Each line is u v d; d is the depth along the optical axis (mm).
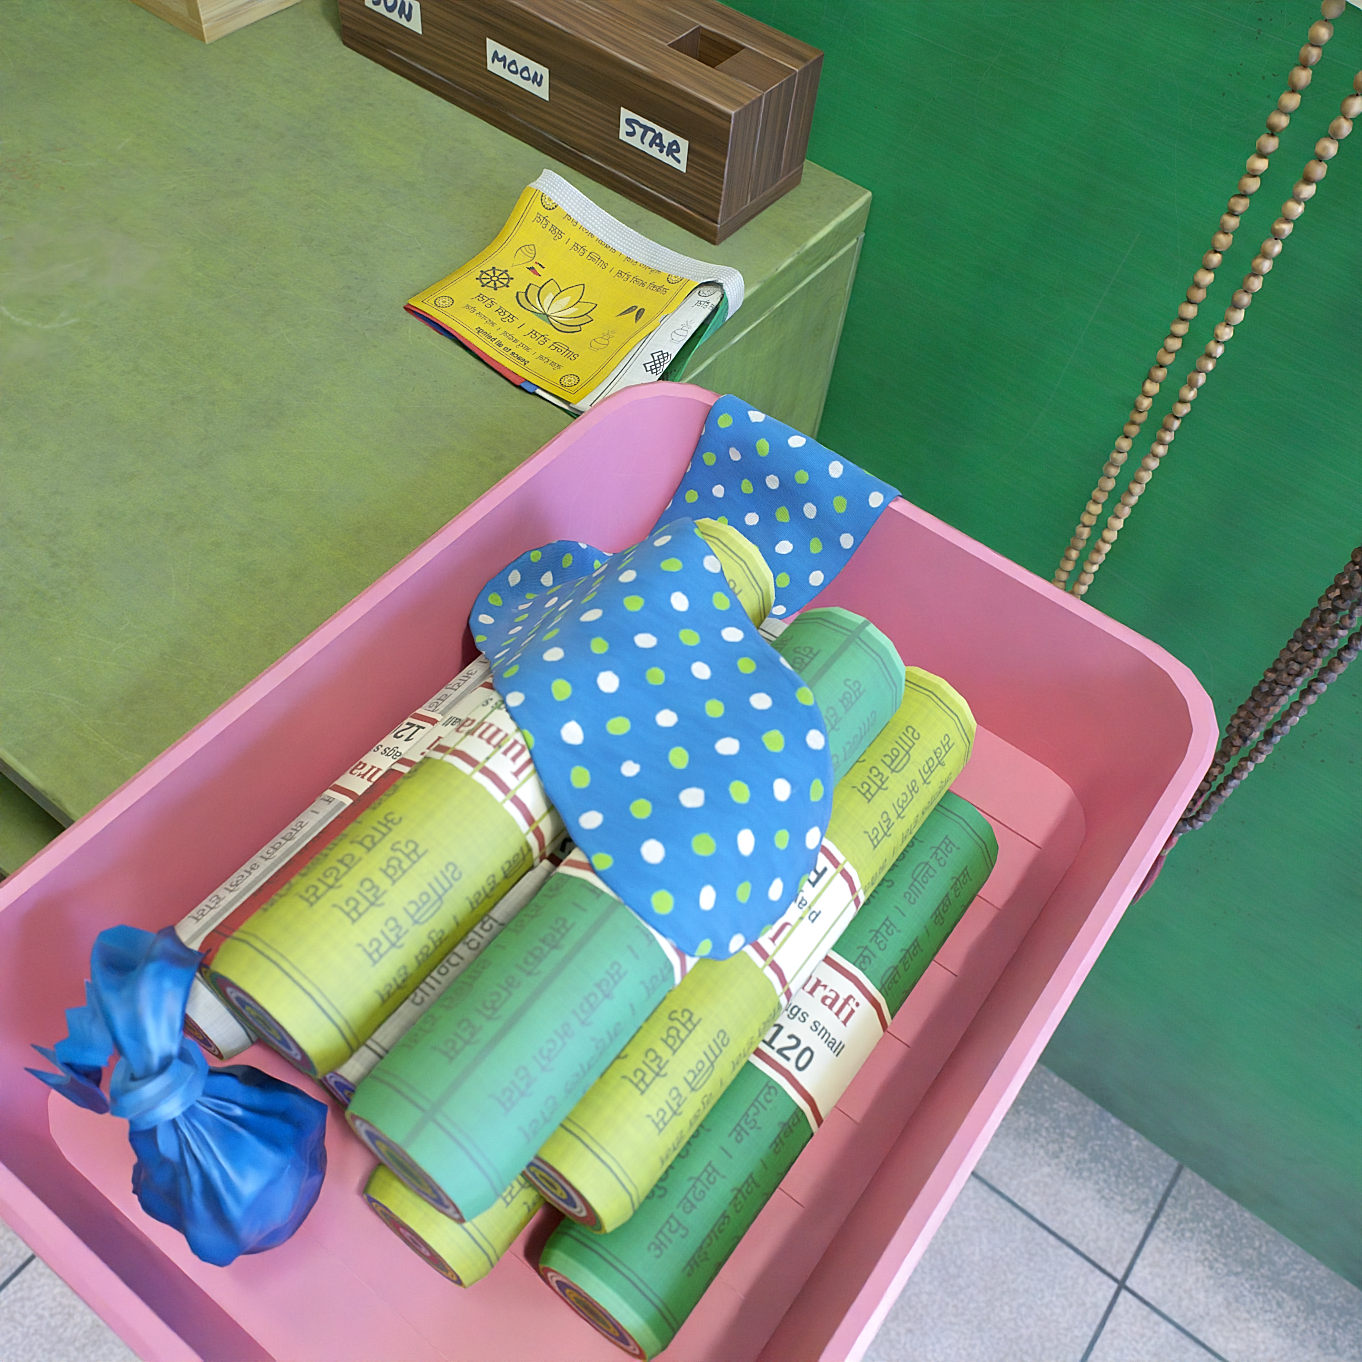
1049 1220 1054
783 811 352
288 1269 374
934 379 722
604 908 323
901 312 707
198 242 591
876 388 753
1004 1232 1046
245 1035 387
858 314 726
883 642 387
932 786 412
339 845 336
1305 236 550
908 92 621
